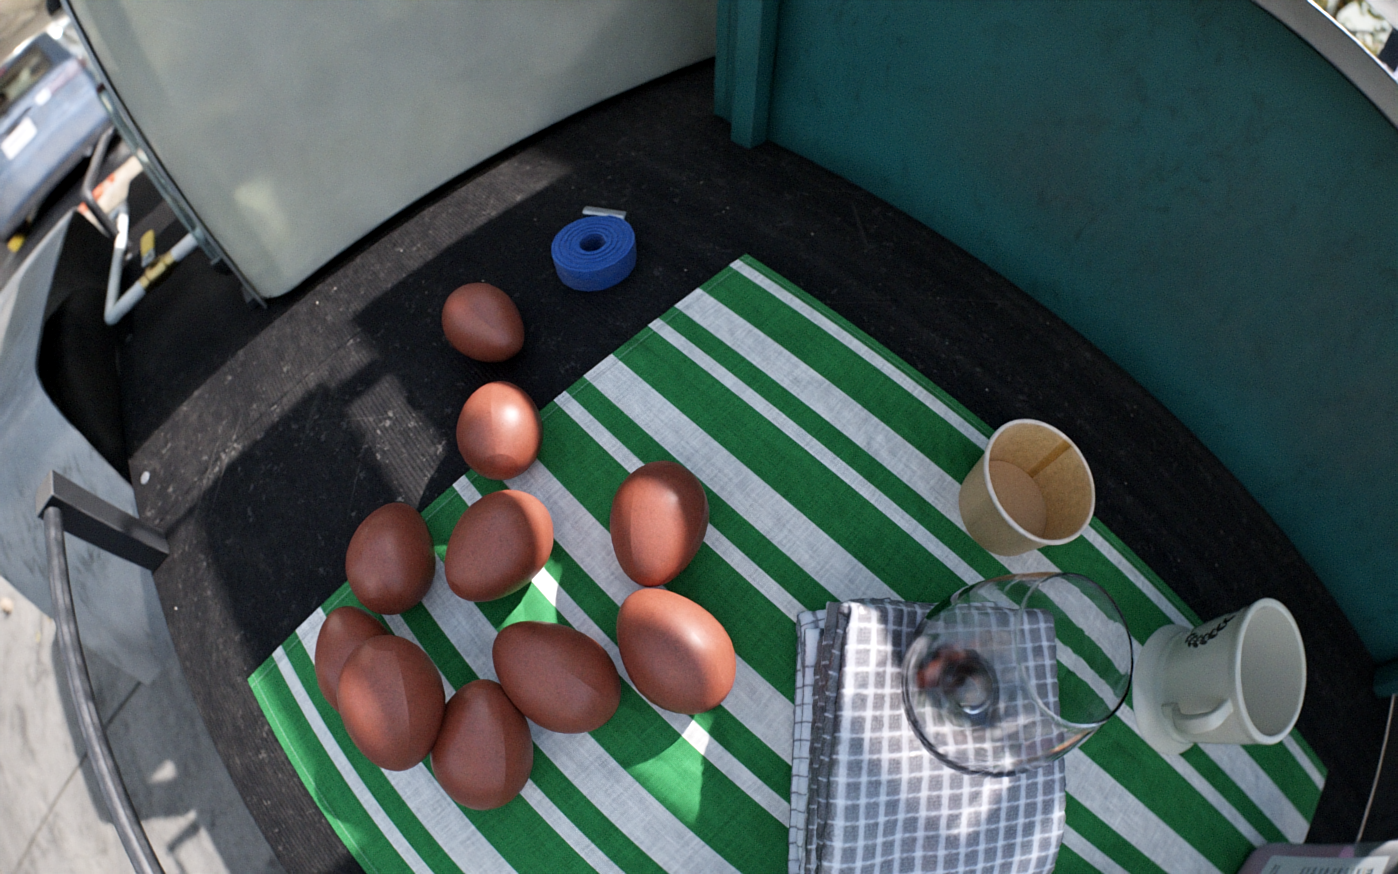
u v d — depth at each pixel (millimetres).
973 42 321
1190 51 196
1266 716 197
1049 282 427
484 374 403
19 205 1508
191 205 324
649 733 285
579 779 270
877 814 204
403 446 373
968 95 360
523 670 247
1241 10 144
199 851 529
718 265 459
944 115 391
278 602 311
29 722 528
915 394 395
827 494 357
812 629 286
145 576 375
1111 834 233
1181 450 376
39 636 653
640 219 489
